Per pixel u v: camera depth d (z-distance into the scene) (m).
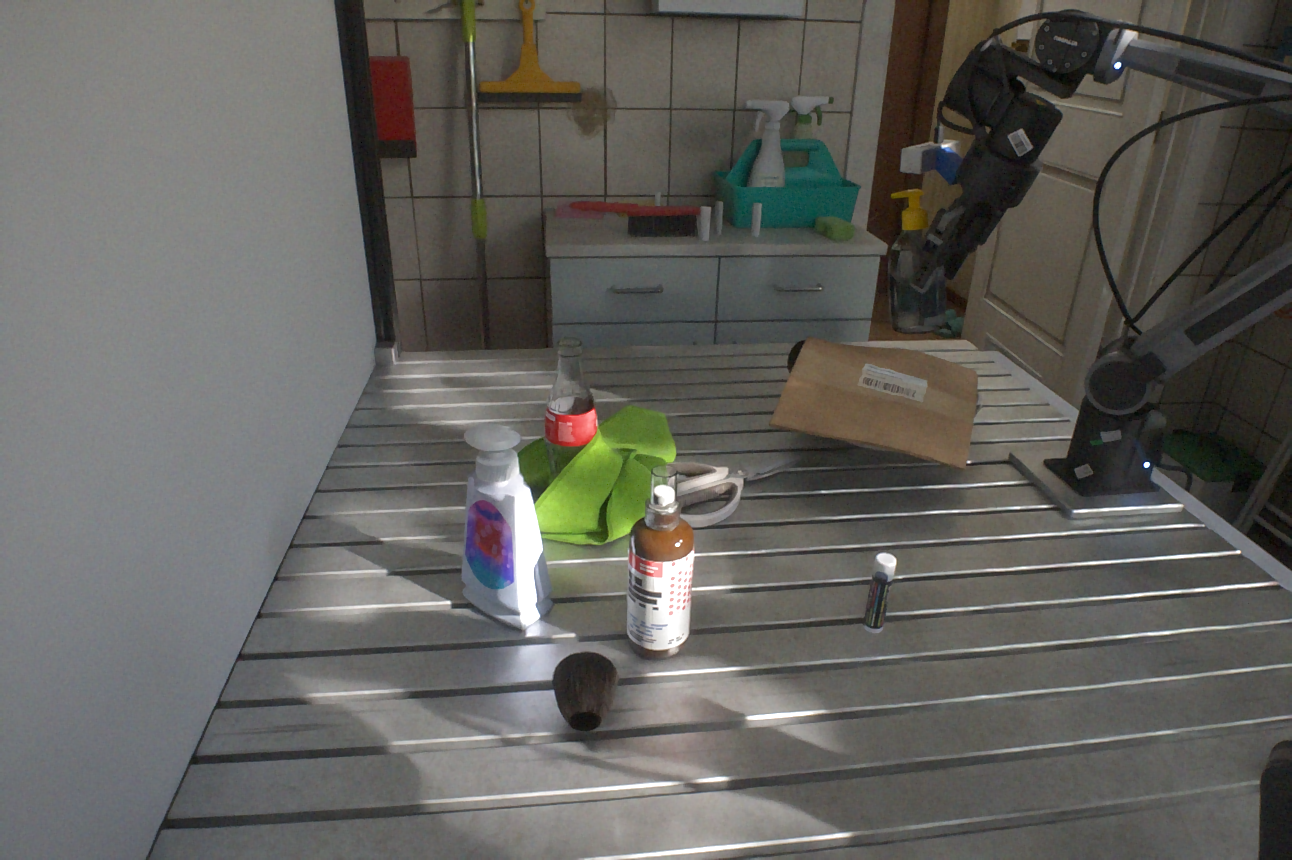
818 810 0.508
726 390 1.098
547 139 1.936
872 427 0.874
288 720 0.563
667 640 0.616
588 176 1.986
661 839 0.488
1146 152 2.243
